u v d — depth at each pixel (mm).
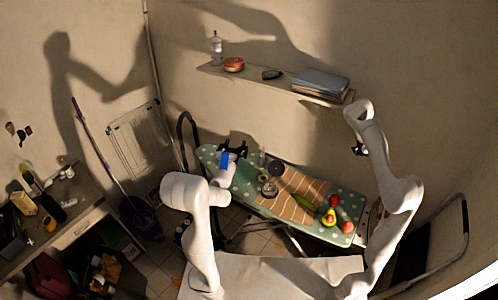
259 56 1152
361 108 643
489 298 718
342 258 917
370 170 1077
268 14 998
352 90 926
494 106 529
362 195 1118
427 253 753
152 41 1636
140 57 1630
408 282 675
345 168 1173
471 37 504
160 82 1844
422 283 630
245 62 1211
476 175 603
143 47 1621
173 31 1435
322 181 1231
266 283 845
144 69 1704
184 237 528
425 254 714
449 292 415
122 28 1395
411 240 915
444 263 522
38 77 948
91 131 1423
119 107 1601
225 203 753
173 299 1273
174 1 1290
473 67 545
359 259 894
